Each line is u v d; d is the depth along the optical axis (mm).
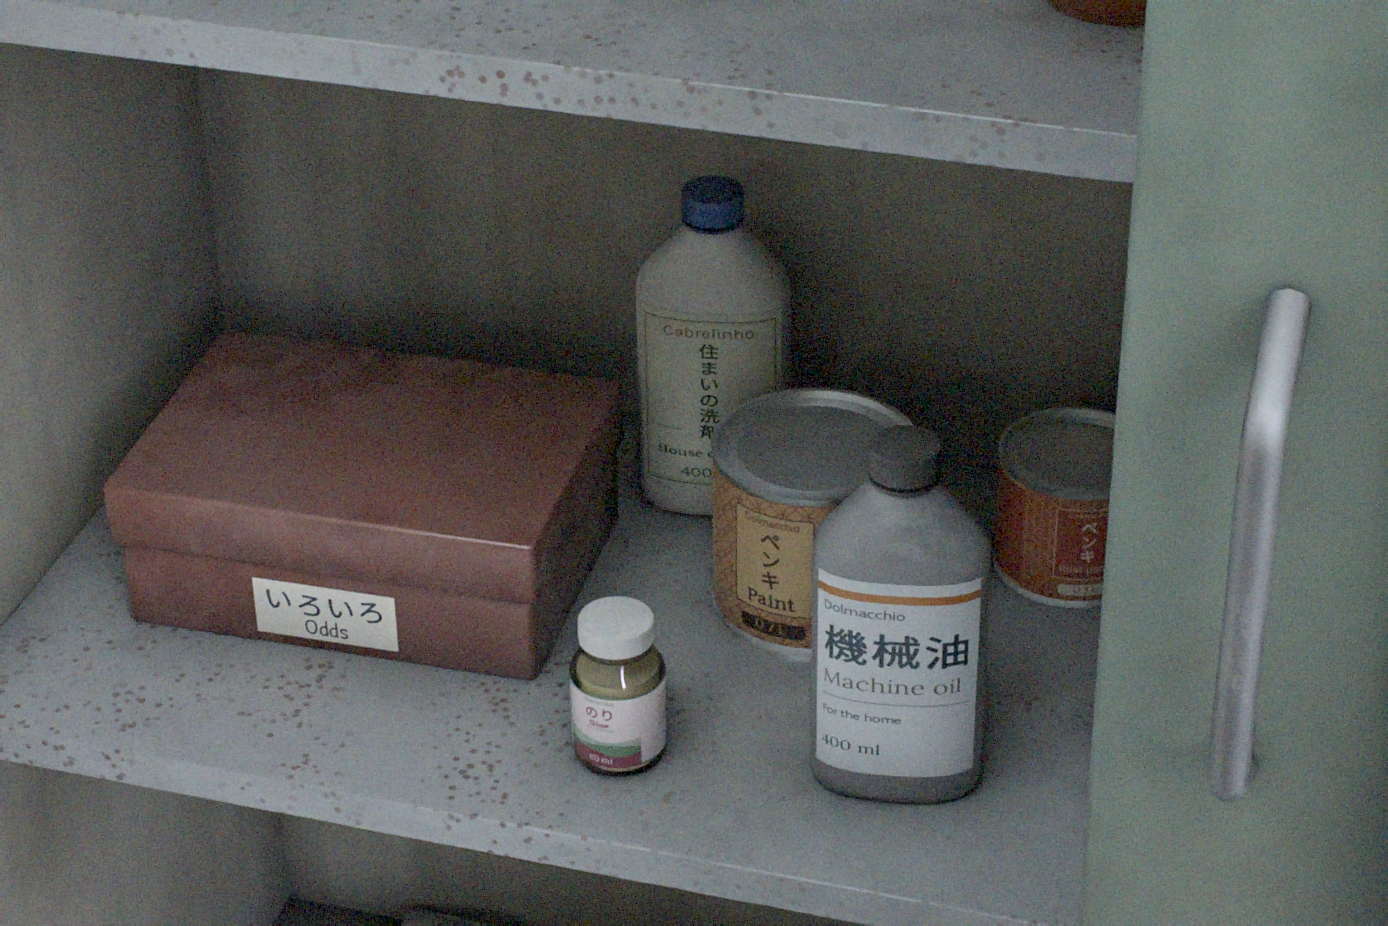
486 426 1658
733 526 1610
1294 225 812
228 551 1614
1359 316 821
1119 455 867
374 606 1613
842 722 1501
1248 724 855
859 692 1487
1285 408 805
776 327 1673
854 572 1450
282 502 1598
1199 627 890
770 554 1600
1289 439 848
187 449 1643
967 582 1449
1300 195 807
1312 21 780
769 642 1632
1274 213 812
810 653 1628
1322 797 910
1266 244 818
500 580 1576
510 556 1566
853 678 1484
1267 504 813
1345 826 913
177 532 1616
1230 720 853
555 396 1683
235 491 1607
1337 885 926
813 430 1638
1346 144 796
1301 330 816
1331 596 871
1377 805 905
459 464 1626
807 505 1577
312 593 1619
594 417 1664
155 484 1614
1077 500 1624
